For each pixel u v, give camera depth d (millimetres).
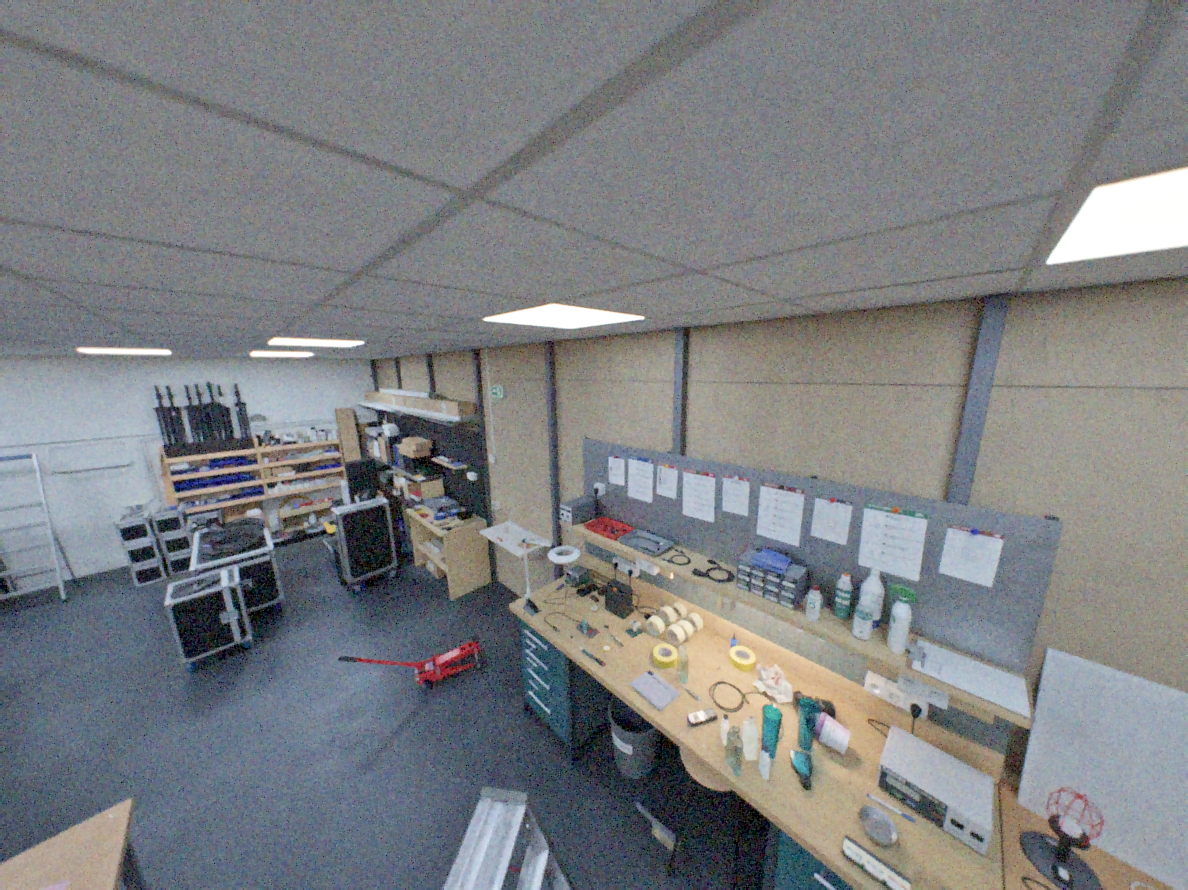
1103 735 1273
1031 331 1288
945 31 276
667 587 2516
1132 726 1237
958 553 1442
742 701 1818
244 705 2869
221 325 1872
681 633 2174
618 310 1551
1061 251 820
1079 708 1312
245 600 3758
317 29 270
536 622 2412
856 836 1295
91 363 4591
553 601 2629
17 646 3532
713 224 637
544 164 446
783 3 253
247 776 2363
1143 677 1236
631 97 339
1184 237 740
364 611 3978
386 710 2809
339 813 2158
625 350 2571
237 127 376
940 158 445
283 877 1888
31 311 1424
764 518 1965
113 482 4832
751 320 1923
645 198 538
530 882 1462
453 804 2194
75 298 1195
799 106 353
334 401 6383
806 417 1831
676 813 2137
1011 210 600
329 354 4855
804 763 1507
